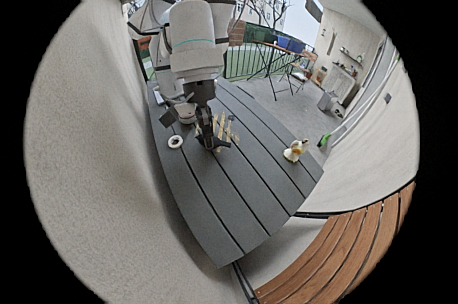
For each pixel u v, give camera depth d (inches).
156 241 5.37
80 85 2.71
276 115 48.92
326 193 17.14
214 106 17.92
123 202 4.91
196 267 6.57
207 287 4.36
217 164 12.33
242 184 11.09
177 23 4.89
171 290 2.01
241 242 7.68
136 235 4.03
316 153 37.40
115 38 7.58
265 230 8.44
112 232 2.50
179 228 10.82
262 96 57.58
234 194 10.49
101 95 5.72
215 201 10.06
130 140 10.44
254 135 14.78
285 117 48.58
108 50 6.20
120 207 4.34
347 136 28.10
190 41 5.83
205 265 8.29
